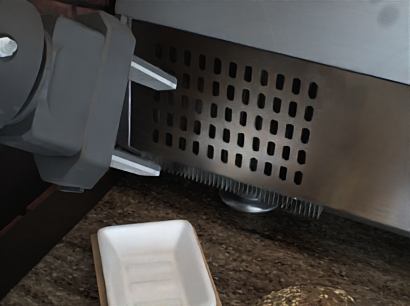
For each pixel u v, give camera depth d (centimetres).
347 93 59.0
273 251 71.4
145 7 63.1
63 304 63.4
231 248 71.3
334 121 60.7
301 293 61.4
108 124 47.1
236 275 68.1
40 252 74.3
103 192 83.7
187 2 61.5
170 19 62.4
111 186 84.9
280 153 64.5
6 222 81.6
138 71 51.2
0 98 40.4
